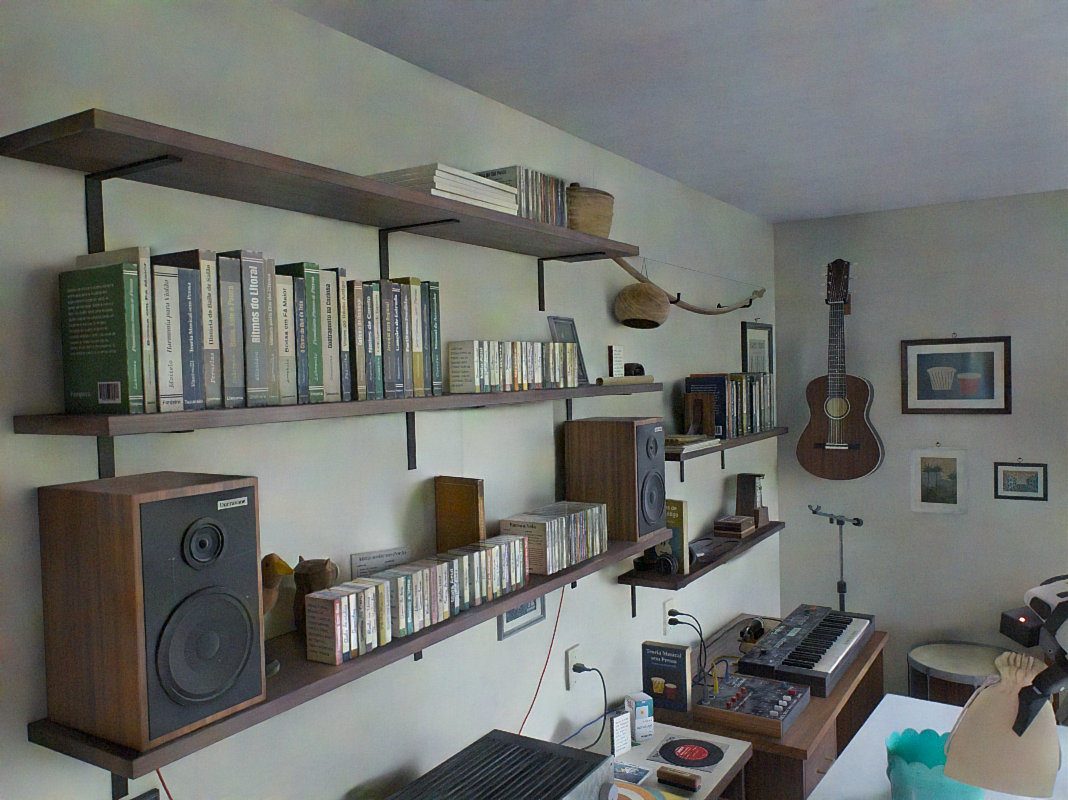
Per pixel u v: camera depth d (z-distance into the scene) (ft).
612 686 9.075
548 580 6.387
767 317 13.711
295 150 5.416
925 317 12.858
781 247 13.940
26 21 4.039
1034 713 3.733
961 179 11.017
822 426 13.142
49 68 4.126
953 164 10.160
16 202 3.994
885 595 13.333
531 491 7.743
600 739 8.151
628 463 7.708
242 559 4.041
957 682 11.260
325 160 5.632
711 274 11.607
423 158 6.479
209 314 4.087
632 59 6.409
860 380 12.857
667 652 8.956
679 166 9.845
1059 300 11.955
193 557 3.802
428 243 6.524
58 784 4.148
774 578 13.958
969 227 12.499
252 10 5.141
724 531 10.960
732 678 9.366
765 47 6.247
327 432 5.634
